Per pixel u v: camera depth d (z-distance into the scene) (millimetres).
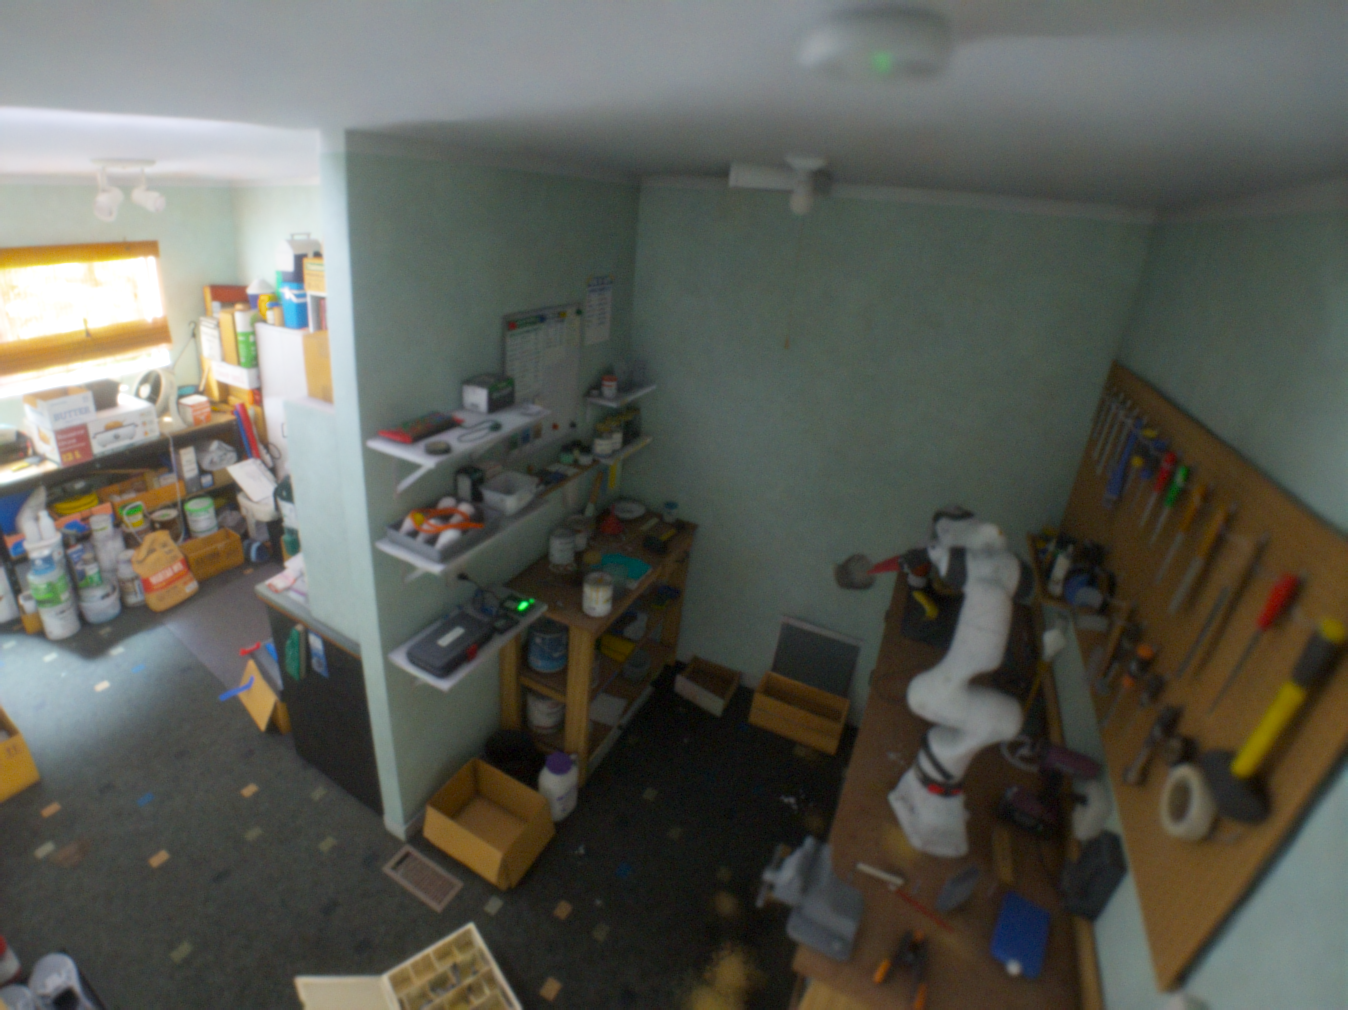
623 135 1401
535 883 2114
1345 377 805
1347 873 592
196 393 4124
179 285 4177
